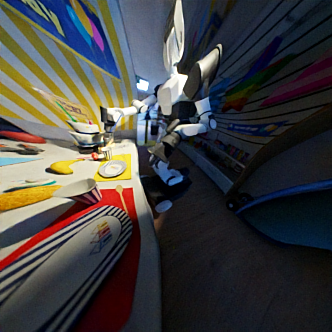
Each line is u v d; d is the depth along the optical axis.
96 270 0.175
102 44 0.595
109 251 0.187
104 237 0.202
